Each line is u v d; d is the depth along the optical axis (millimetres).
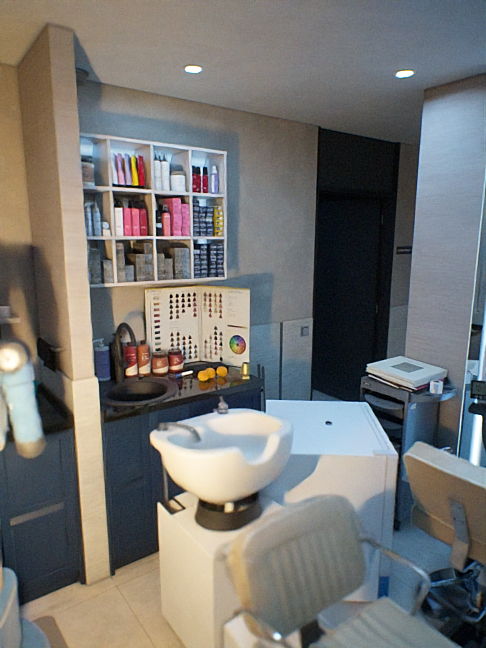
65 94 1935
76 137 1988
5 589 1704
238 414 2112
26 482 2104
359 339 4722
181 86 2639
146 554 2568
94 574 2364
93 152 2565
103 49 2121
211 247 2880
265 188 3363
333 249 4884
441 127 2629
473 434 2653
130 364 2796
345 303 4827
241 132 3168
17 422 1565
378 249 4423
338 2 1692
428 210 2751
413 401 2582
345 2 1692
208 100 2907
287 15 1792
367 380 2823
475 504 1769
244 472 1689
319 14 1784
